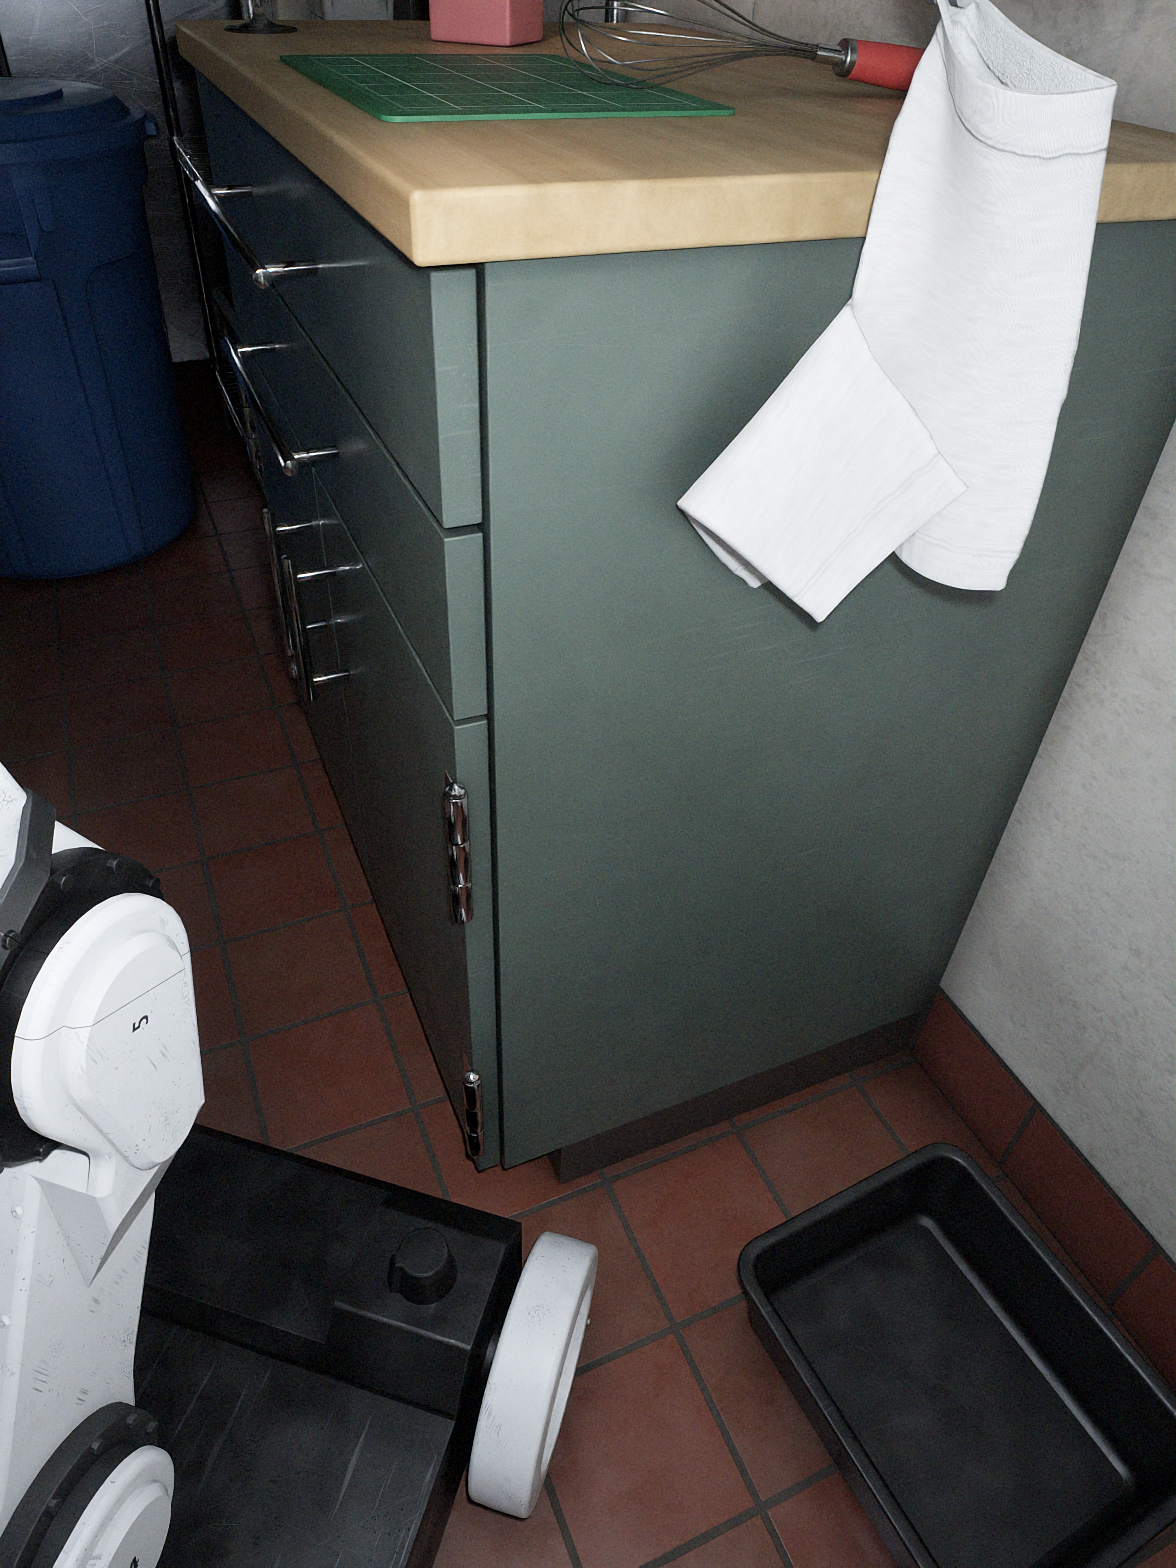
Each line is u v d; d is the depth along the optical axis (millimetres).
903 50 690
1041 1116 991
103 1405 587
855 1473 813
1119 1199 922
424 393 503
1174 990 814
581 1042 880
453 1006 864
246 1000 1197
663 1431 872
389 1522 674
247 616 1829
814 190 481
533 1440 715
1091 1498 841
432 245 429
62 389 1695
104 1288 563
